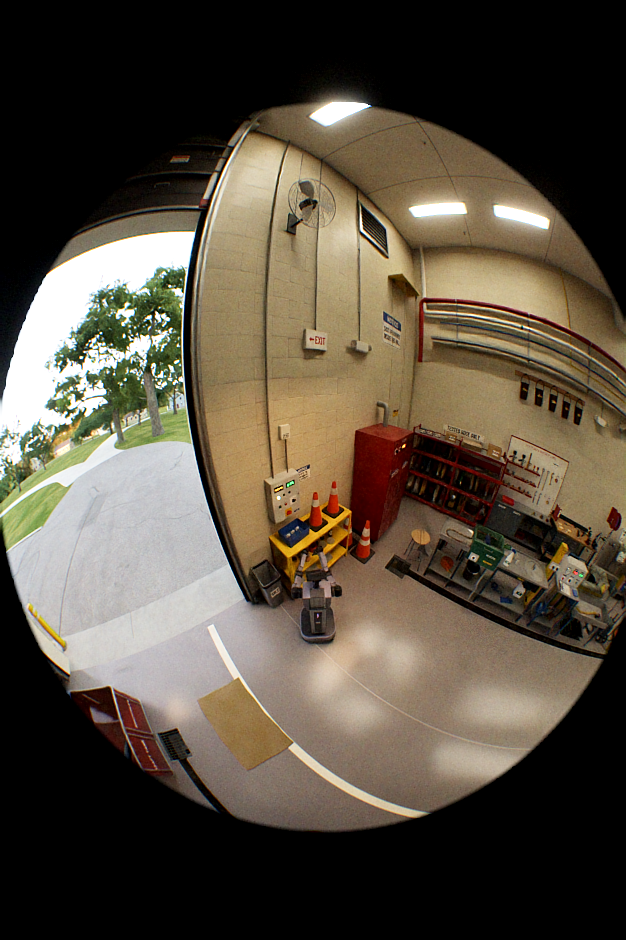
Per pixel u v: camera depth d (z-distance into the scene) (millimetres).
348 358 2455
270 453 1948
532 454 2497
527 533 2761
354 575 2835
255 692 1201
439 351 3602
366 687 1329
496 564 1742
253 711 981
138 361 9914
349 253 1778
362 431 2992
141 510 3631
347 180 1000
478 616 1792
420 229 1960
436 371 3835
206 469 1420
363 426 3207
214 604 2142
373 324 2626
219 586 2435
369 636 1930
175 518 3644
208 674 1227
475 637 1524
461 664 1269
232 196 546
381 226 1906
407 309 3325
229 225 756
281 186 715
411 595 2413
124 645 909
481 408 3279
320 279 1686
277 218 980
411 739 617
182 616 1804
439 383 3877
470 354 3077
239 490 1847
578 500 1491
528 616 1326
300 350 1878
